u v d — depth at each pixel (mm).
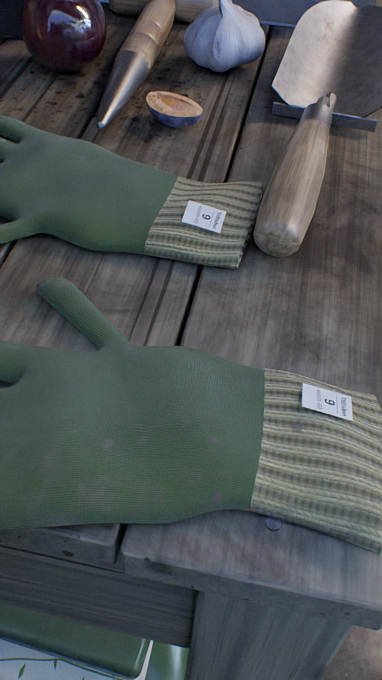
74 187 391
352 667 1065
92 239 370
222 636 304
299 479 266
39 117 479
